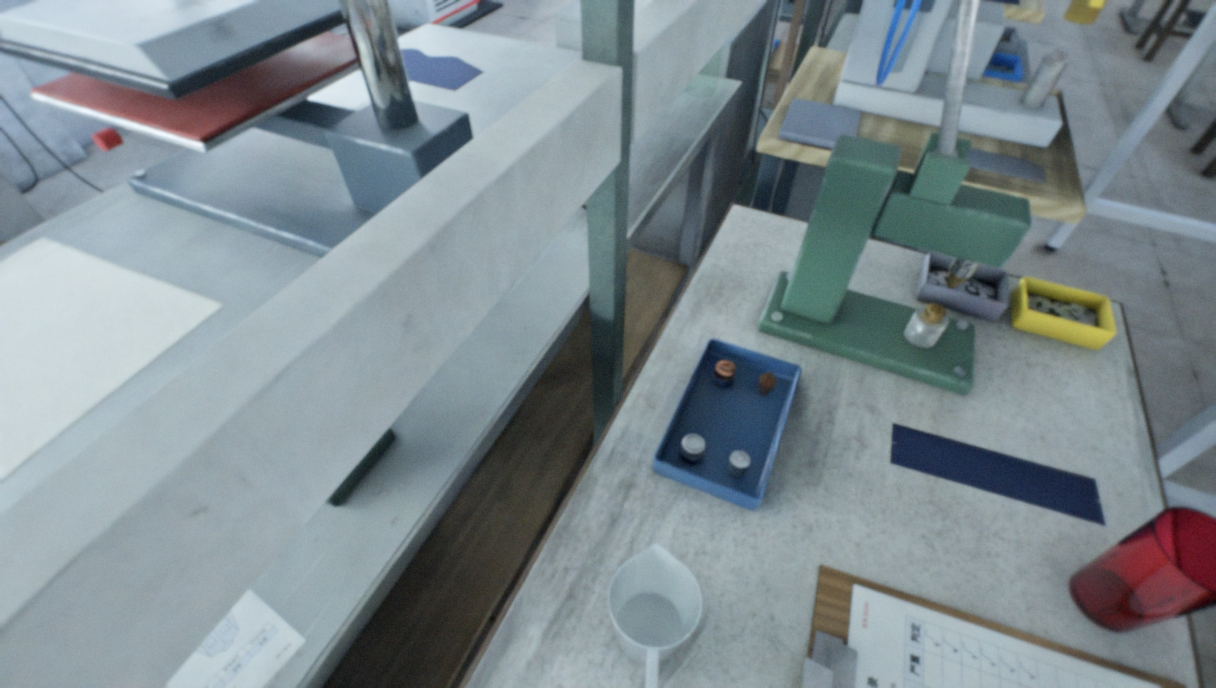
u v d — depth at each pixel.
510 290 0.804
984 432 0.647
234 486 0.269
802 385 0.692
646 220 0.947
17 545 0.215
